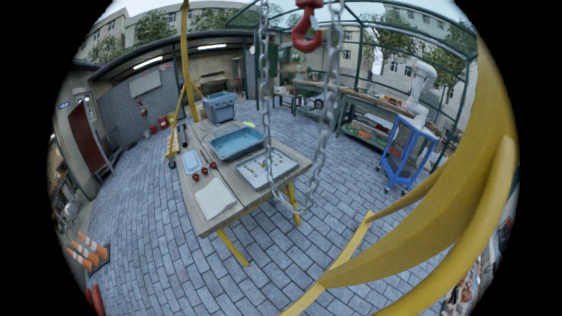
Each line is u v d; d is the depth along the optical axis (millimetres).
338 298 569
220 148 788
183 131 954
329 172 1545
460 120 2427
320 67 6070
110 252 395
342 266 362
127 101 1741
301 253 856
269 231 995
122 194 1044
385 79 5246
